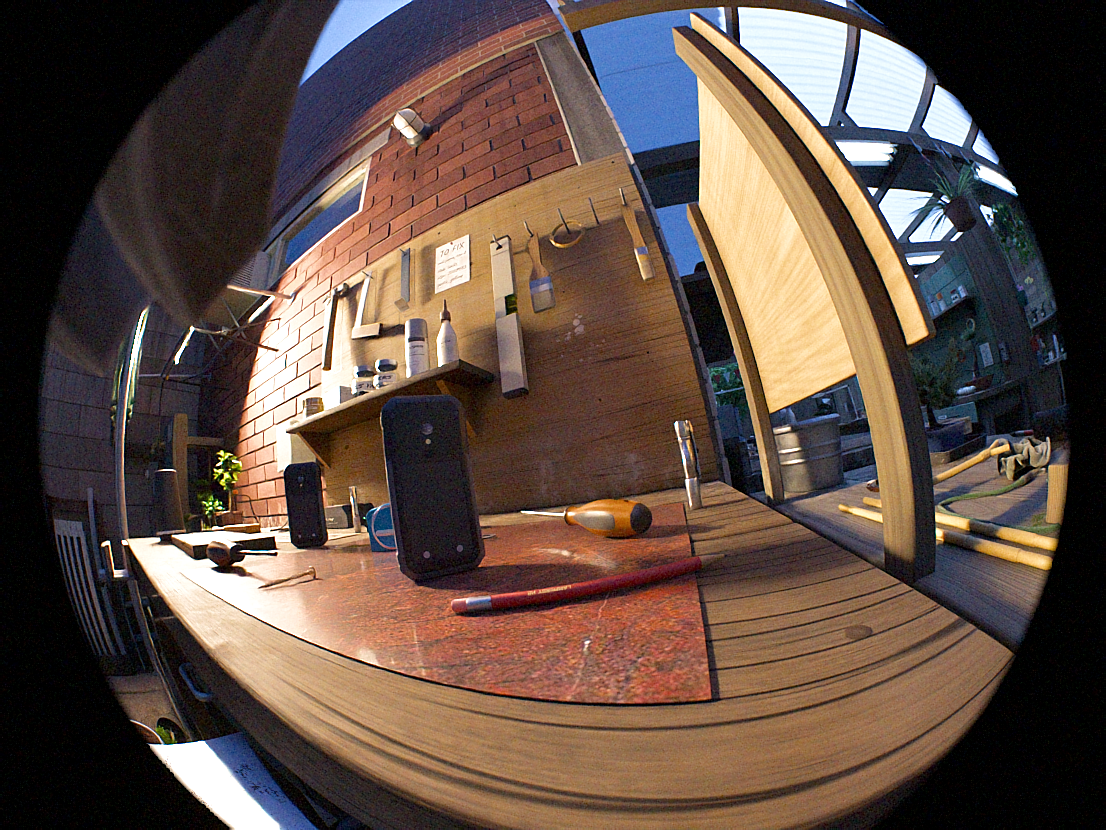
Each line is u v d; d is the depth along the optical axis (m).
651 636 0.098
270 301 1.142
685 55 0.209
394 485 0.212
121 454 0.487
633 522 0.243
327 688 0.076
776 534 0.175
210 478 1.432
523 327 0.723
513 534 0.373
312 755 0.050
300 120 1.783
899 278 0.118
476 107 0.952
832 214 0.145
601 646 0.098
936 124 0.753
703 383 0.630
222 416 1.431
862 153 1.150
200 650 0.086
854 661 0.052
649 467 0.607
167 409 1.429
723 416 2.826
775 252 0.272
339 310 0.976
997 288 0.837
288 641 0.108
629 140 1.784
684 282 0.733
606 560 0.205
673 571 0.147
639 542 0.236
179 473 1.095
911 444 0.124
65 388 0.567
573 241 0.665
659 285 0.629
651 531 0.265
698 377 0.634
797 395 0.314
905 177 1.511
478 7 1.153
